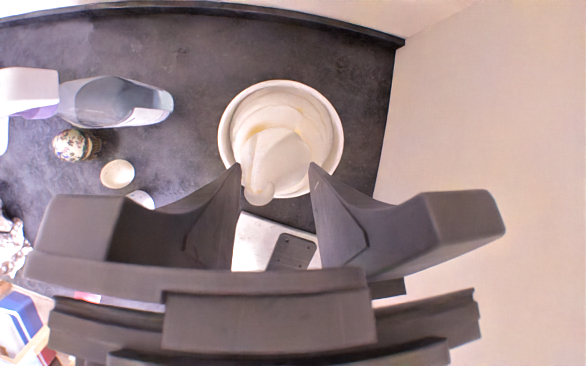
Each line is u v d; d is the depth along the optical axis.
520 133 0.154
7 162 0.303
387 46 0.363
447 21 0.242
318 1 0.277
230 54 0.339
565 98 0.112
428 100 0.286
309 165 0.151
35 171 0.320
